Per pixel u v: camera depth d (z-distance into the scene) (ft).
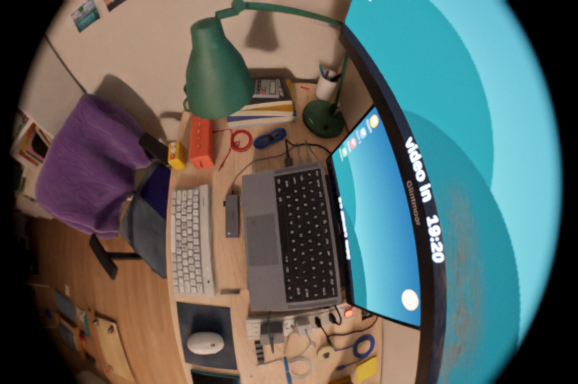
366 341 1.197
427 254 0.348
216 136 1.729
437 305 0.274
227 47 0.609
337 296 1.006
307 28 1.551
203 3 1.069
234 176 1.609
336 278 1.046
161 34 1.203
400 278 0.568
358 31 0.534
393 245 0.633
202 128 1.485
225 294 1.237
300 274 1.095
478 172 0.199
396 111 0.447
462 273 0.221
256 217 1.265
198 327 1.102
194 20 1.214
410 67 0.343
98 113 1.117
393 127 0.477
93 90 1.295
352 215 0.957
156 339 2.485
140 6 0.778
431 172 0.340
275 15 1.373
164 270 1.992
